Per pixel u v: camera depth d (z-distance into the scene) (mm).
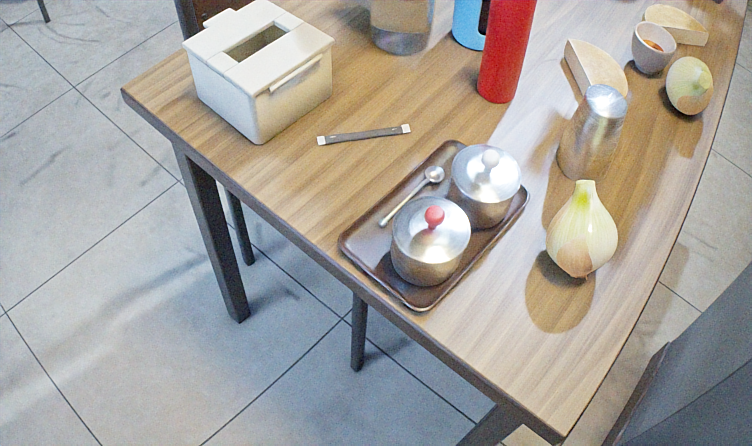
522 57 637
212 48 685
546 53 742
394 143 670
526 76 717
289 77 647
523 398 443
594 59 681
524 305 506
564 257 485
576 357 457
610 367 442
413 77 741
